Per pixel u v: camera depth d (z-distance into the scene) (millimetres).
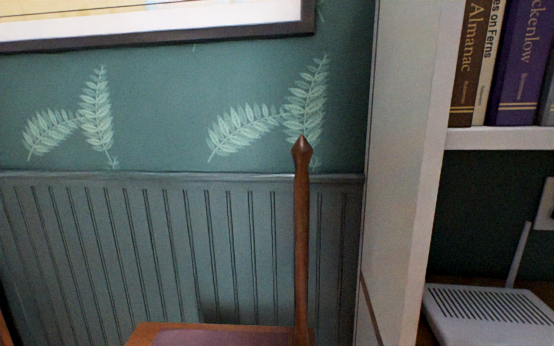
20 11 602
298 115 583
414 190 308
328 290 688
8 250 810
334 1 516
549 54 275
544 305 454
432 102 272
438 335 419
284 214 648
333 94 562
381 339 442
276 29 521
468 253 573
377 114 481
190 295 757
